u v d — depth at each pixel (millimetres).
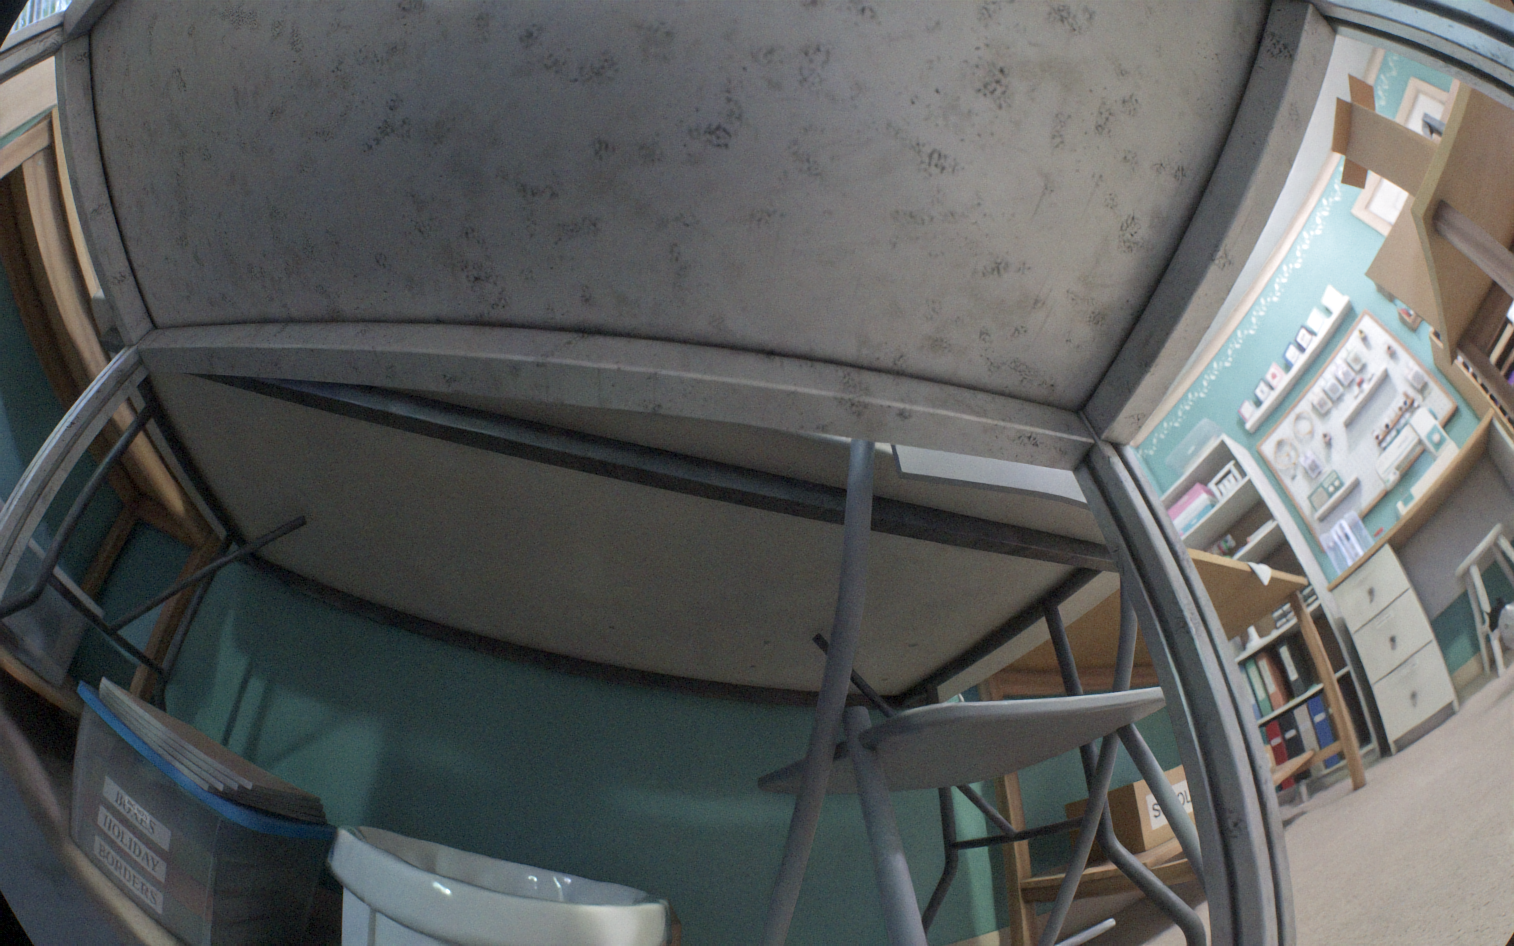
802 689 960
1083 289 280
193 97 112
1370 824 287
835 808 884
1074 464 350
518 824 681
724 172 239
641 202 251
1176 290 249
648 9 170
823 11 173
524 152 221
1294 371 1525
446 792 666
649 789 815
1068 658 599
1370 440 1096
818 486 490
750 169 238
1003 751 398
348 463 475
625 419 434
